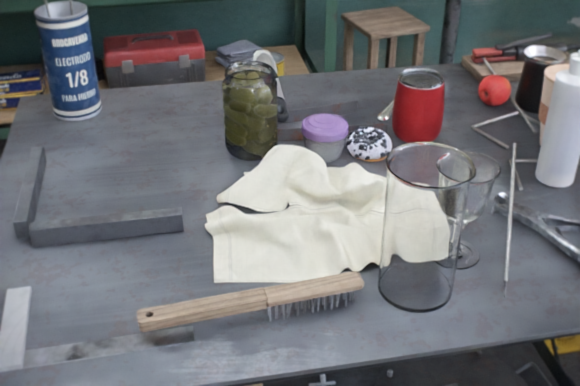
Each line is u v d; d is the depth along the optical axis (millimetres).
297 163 1111
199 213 1068
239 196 1072
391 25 2906
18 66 3088
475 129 1295
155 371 802
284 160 1095
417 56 2974
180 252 988
